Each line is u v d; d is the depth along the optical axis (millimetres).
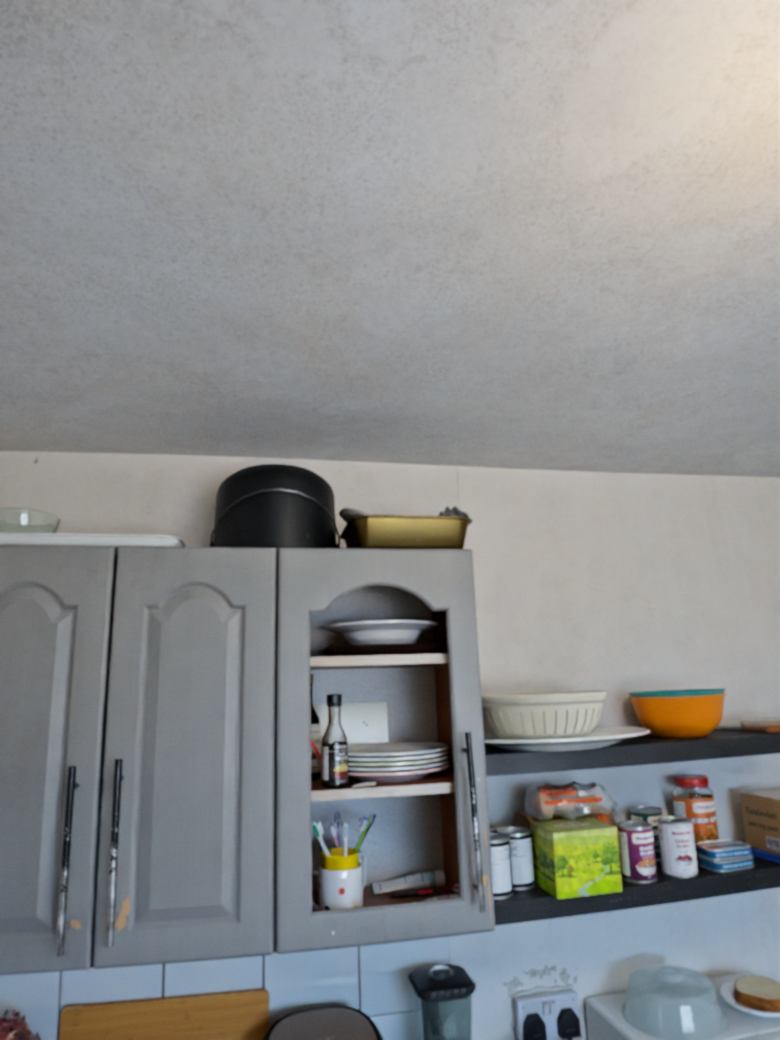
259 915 1093
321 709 1485
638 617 1718
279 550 1266
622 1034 1277
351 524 1363
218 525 1360
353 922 1118
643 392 1311
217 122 642
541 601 1678
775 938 1564
